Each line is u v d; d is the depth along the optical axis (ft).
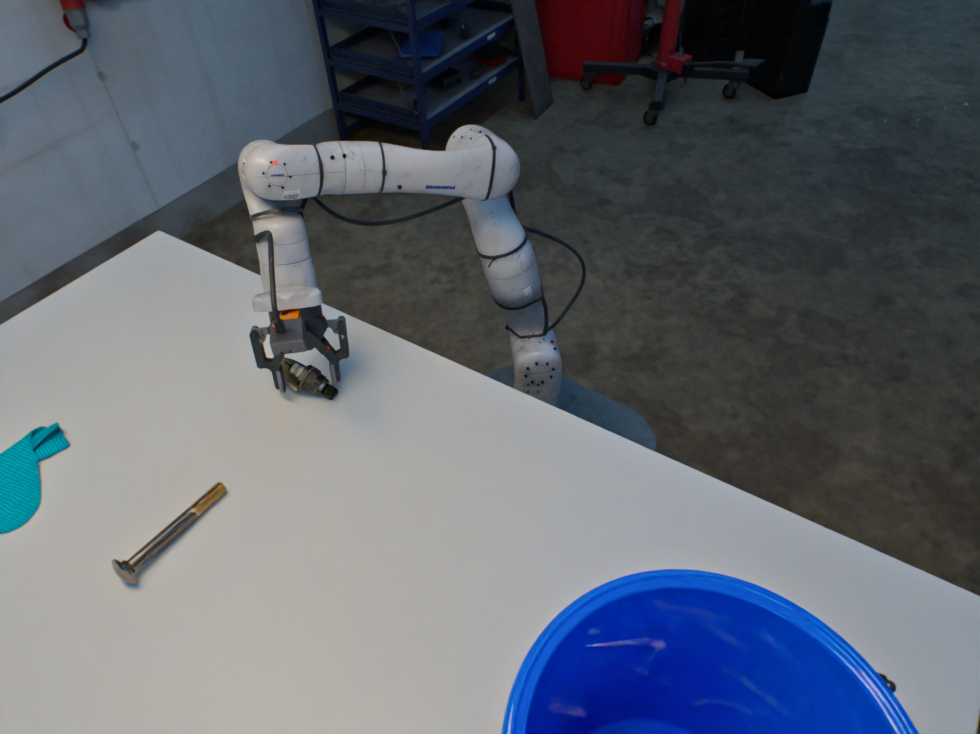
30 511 2.990
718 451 6.096
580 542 2.759
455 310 7.667
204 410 3.384
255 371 3.562
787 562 2.651
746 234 8.409
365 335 3.718
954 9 13.356
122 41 7.408
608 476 2.980
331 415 3.317
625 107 11.060
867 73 11.497
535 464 3.046
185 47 8.044
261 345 3.219
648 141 10.214
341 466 3.093
